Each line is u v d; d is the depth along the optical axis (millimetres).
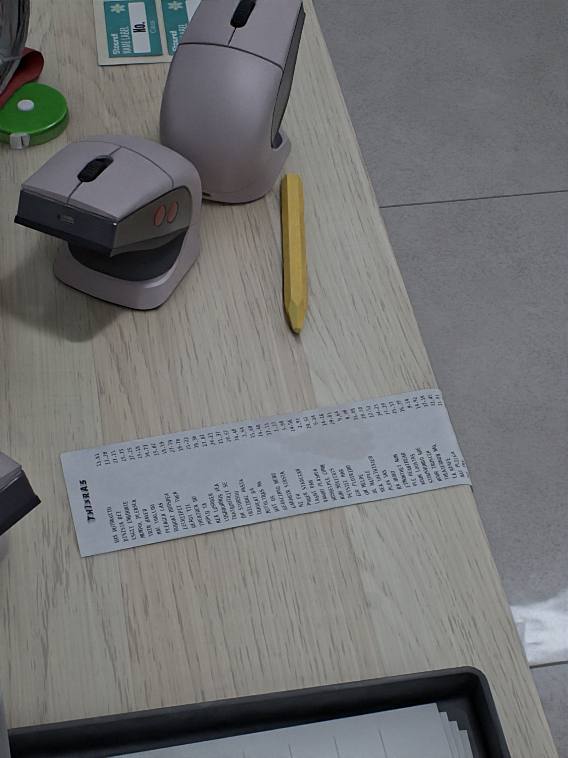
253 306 781
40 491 693
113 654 635
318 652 640
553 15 2545
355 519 689
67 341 758
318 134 880
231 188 820
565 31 2514
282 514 688
